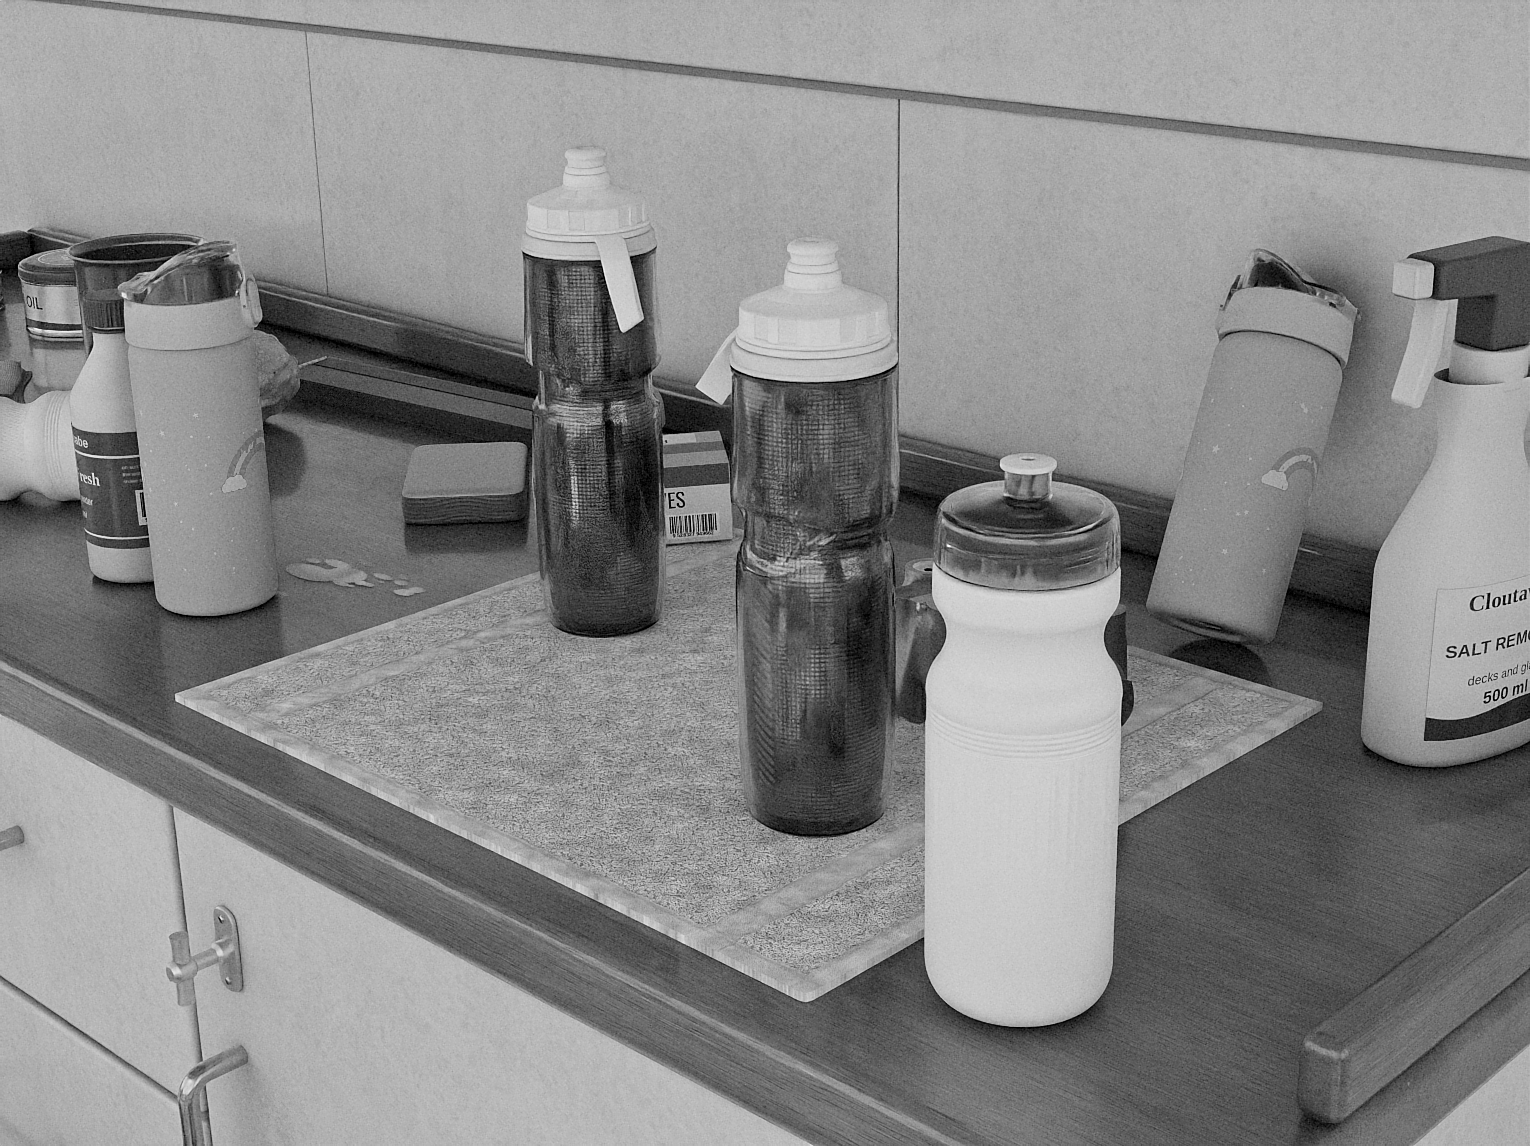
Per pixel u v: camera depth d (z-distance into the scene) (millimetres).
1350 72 1200
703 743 1105
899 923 931
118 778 1200
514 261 1736
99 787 1217
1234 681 1168
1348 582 1265
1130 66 1295
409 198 1808
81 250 1793
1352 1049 786
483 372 1764
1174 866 984
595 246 1158
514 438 1601
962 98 1390
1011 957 842
